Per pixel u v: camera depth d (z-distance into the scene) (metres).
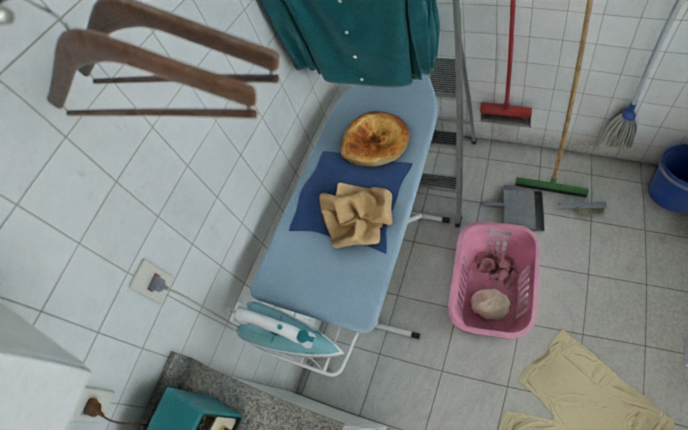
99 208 0.694
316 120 1.494
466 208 2.004
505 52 1.647
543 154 2.058
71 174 0.624
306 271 1.043
